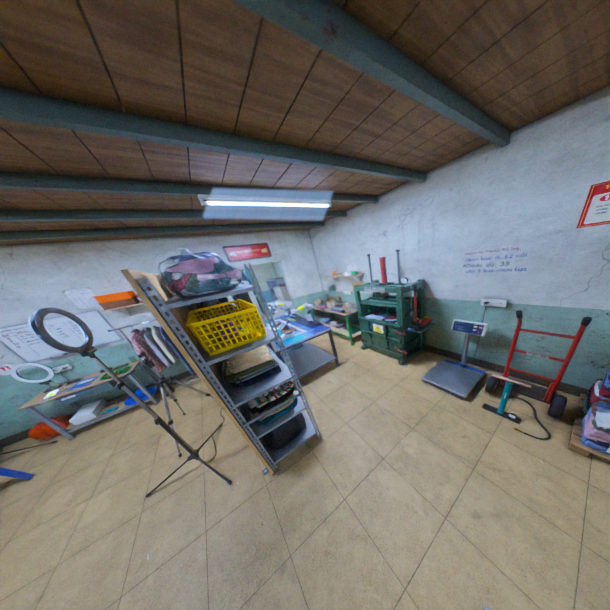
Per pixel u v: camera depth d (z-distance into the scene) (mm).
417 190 1790
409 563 862
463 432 1403
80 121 609
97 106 620
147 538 1098
